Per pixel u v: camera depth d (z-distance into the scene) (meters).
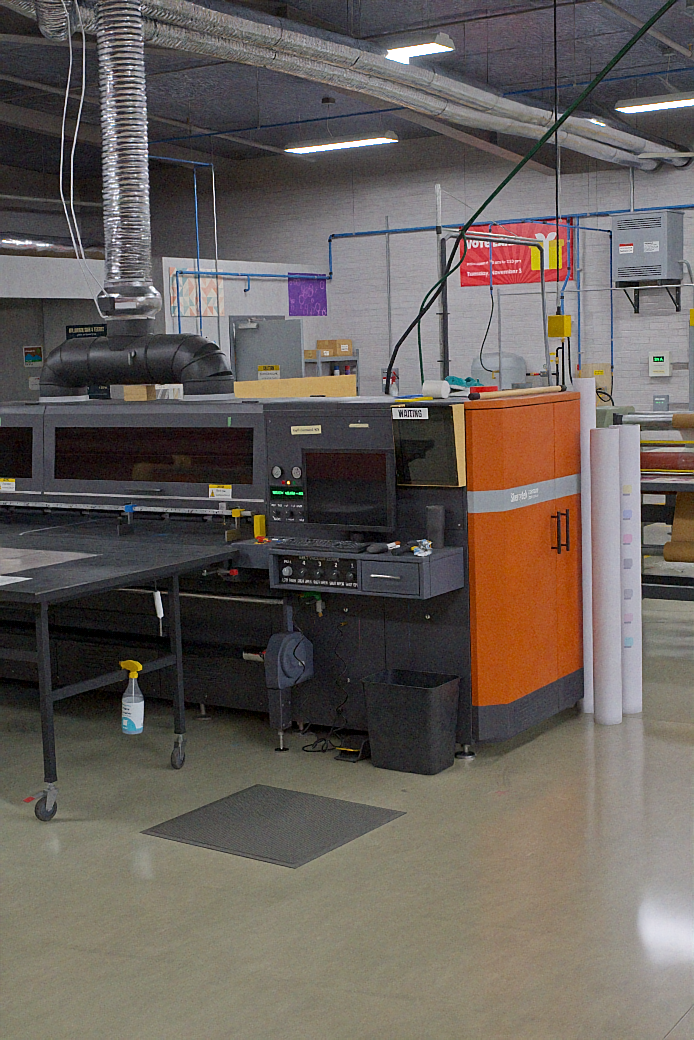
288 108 15.217
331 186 17.506
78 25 8.155
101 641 7.054
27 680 8.111
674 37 12.416
